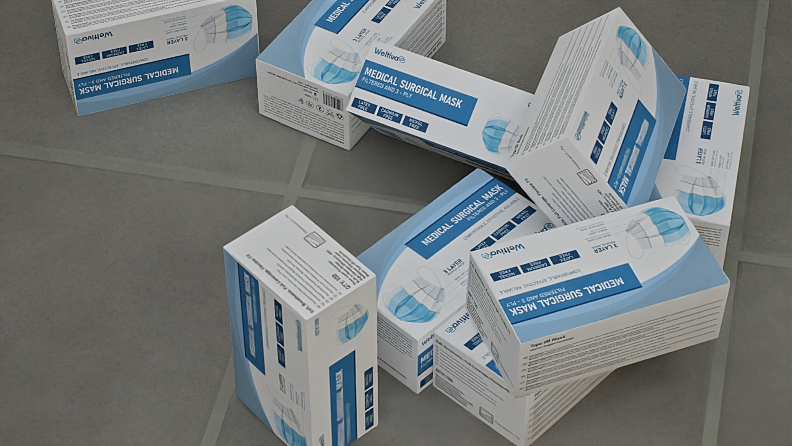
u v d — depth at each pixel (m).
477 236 1.725
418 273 1.695
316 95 1.870
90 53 1.884
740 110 1.836
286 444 1.658
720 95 1.849
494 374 1.623
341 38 1.903
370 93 1.818
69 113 1.935
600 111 1.682
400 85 1.811
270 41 2.007
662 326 1.609
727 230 1.741
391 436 1.665
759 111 1.936
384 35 1.906
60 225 1.832
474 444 1.659
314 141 1.910
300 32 1.909
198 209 1.846
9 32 2.017
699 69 1.978
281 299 1.529
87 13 1.882
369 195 1.858
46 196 1.858
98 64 1.896
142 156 1.894
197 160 1.891
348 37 1.904
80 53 1.880
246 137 1.912
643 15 2.034
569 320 1.570
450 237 1.724
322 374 1.570
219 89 1.959
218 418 1.680
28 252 1.809
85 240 1.819
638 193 1.683
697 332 1.635
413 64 1.810
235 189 1.865
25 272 1.792
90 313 1.759
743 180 1.873
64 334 1.742
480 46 2.001
